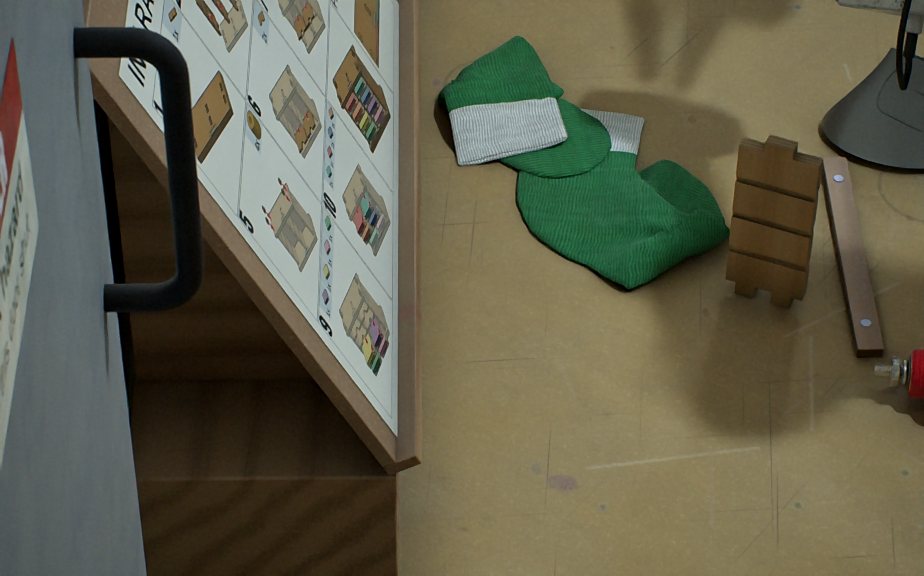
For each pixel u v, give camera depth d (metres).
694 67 1.970
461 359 1.735
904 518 1.633
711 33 2.002
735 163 1.887
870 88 1.880
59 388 0.701
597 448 1.676
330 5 1.681
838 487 1.652
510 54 1.952
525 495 1.645
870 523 1.630
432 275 1.796
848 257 1.801
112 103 1.316
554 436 1.683
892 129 1.874
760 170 1.706
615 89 1.950
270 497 1.514
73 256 0.731
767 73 1.966
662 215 1.806
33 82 0.657
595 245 1.812
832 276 1.799
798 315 1.769
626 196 1.834
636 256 1.785
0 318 0.601
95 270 0.796
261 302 1.410
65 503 0.712
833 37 1.999
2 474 0.605
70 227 0.725
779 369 1.730
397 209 1.658
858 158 1.893
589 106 1.935
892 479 1.658
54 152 0.694
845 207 1.840
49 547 0.681
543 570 1.599
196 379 1.560
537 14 2.018
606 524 1.627
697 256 1.813
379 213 1.623
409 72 1.757
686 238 1.792
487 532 1.621
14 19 0.627
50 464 0.683
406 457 1.495
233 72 1.479
